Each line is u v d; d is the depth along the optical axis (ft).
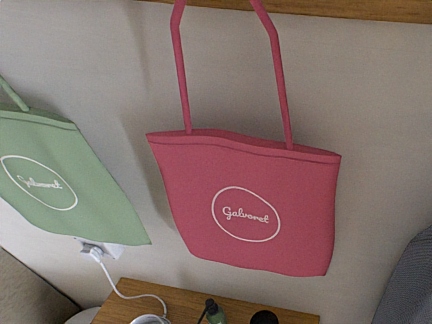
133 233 1.887
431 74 1.081
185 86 1.084
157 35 1.171
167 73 1.282
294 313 2.836
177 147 1.277
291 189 1.327
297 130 1.368
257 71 1.199
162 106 1.414
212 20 1.091
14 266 3.153
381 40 1.032
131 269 2.897
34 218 1.947
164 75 1.292
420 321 1.425
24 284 3.287
